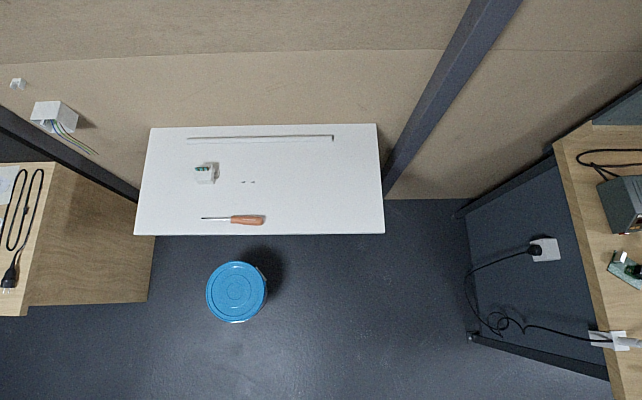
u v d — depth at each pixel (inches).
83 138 42.83
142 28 25.03
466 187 64.79
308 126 39.94
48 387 61.62
